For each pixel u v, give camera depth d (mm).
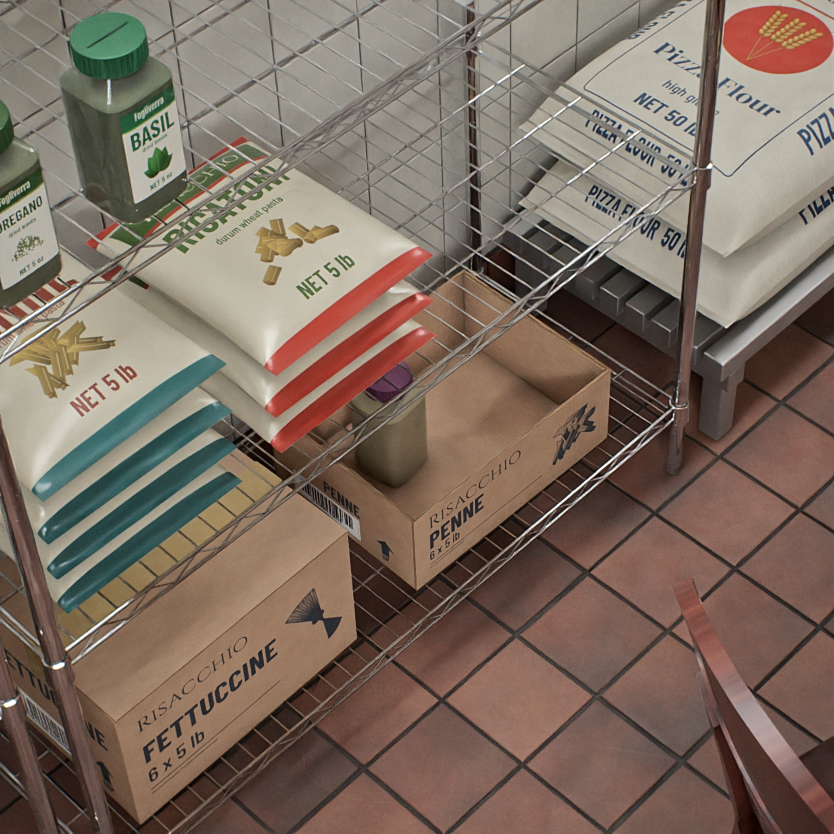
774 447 3247
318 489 2935
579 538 3135
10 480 2000
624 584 3074
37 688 2617
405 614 3049
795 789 1711
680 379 3046
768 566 3088
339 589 2712
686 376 3043
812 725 2896
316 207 2418
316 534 2643
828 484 3196
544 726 2909
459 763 2873
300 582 2625
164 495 2269
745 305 3084
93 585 2264
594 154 3105
